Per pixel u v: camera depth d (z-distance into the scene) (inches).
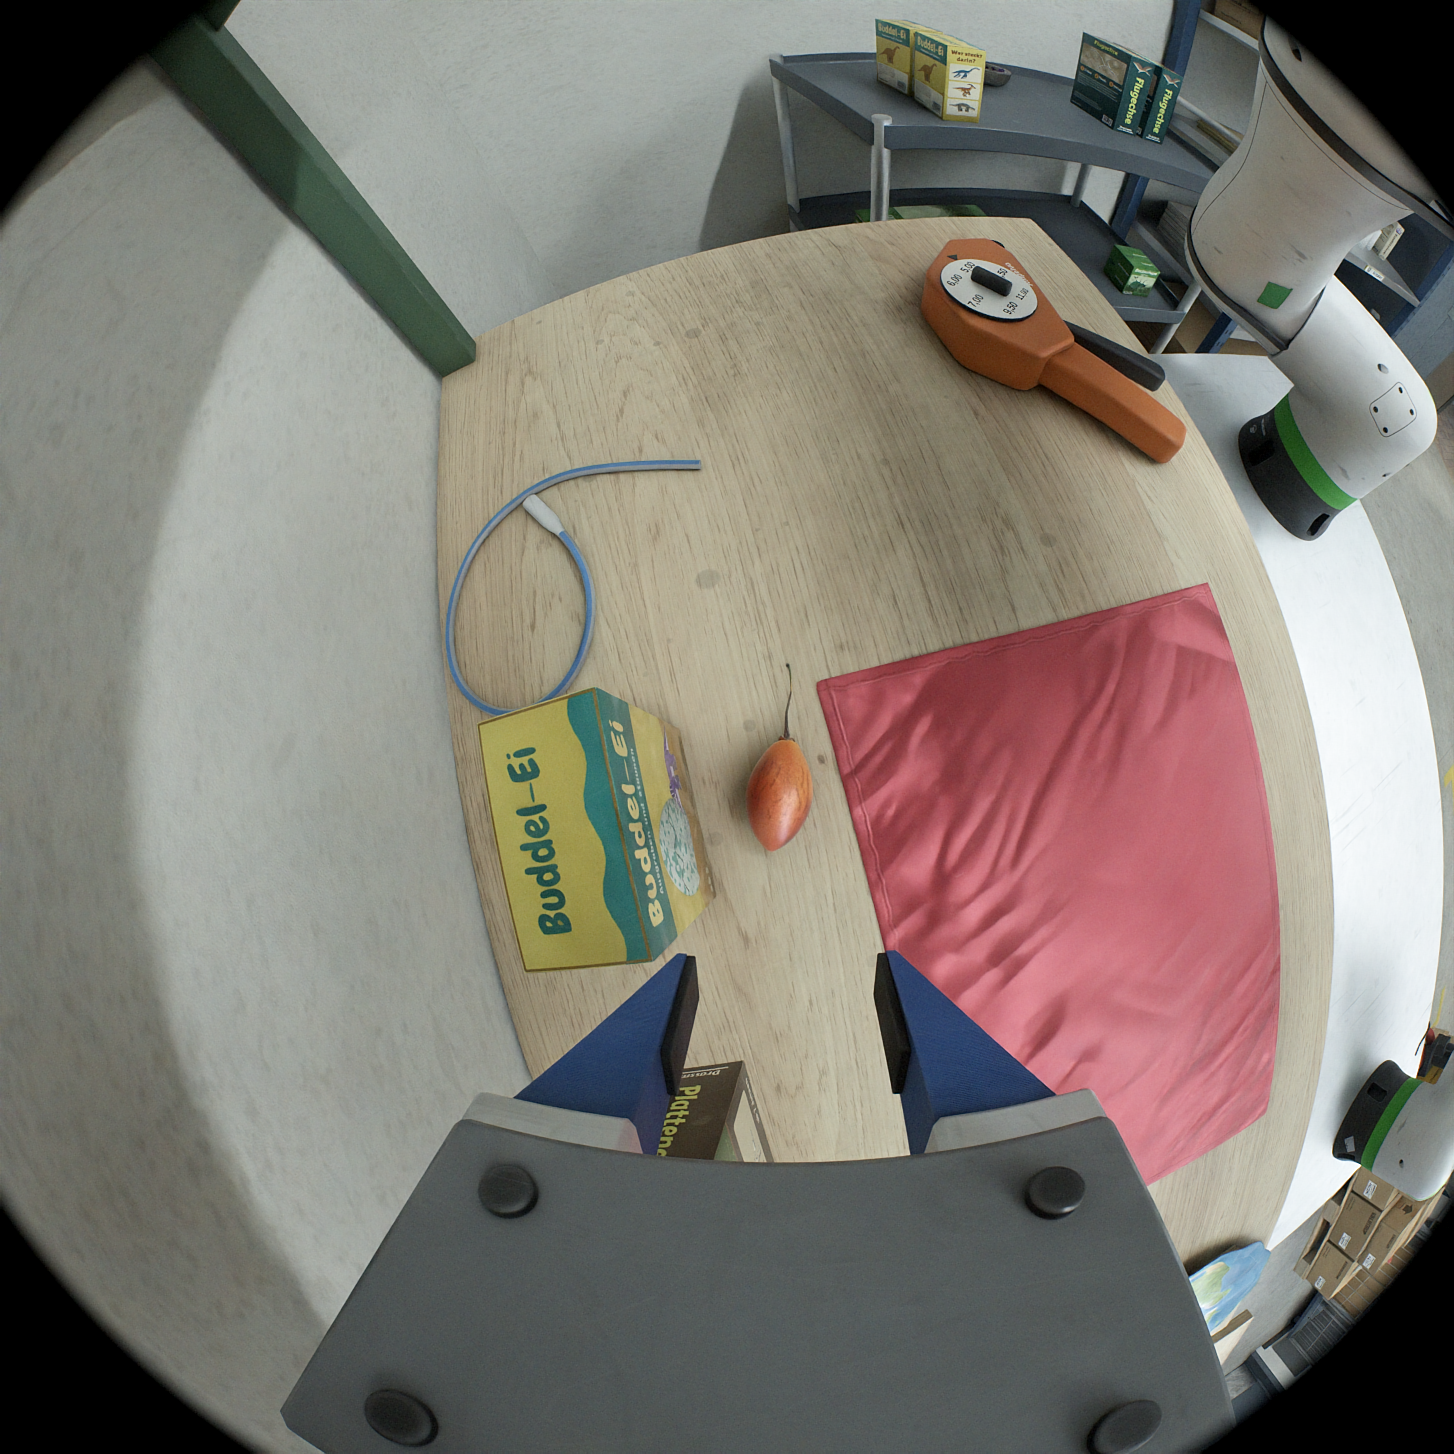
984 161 27.56
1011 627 11.94
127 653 4.79
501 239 25.46
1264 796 9.90
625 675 13.25
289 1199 4.12
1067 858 10.85
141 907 4.20
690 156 27.29
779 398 13.86
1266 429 12.34
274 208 6.57
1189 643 10.97
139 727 4.91
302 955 7.14
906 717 12.01
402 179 13.02
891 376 13.47
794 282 14.61
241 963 5.75
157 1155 2.40
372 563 12.03
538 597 14.00
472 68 14.42
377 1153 6.49
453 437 15.67
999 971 10.71
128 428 4.35
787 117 22.48
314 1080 6.11
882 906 11.45
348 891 8.88
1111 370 10.93
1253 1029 8.70
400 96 11.04
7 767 2.26
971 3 10.57
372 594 11.88
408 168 13.34
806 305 14.35
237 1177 3.50
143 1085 2.89
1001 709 11.66
